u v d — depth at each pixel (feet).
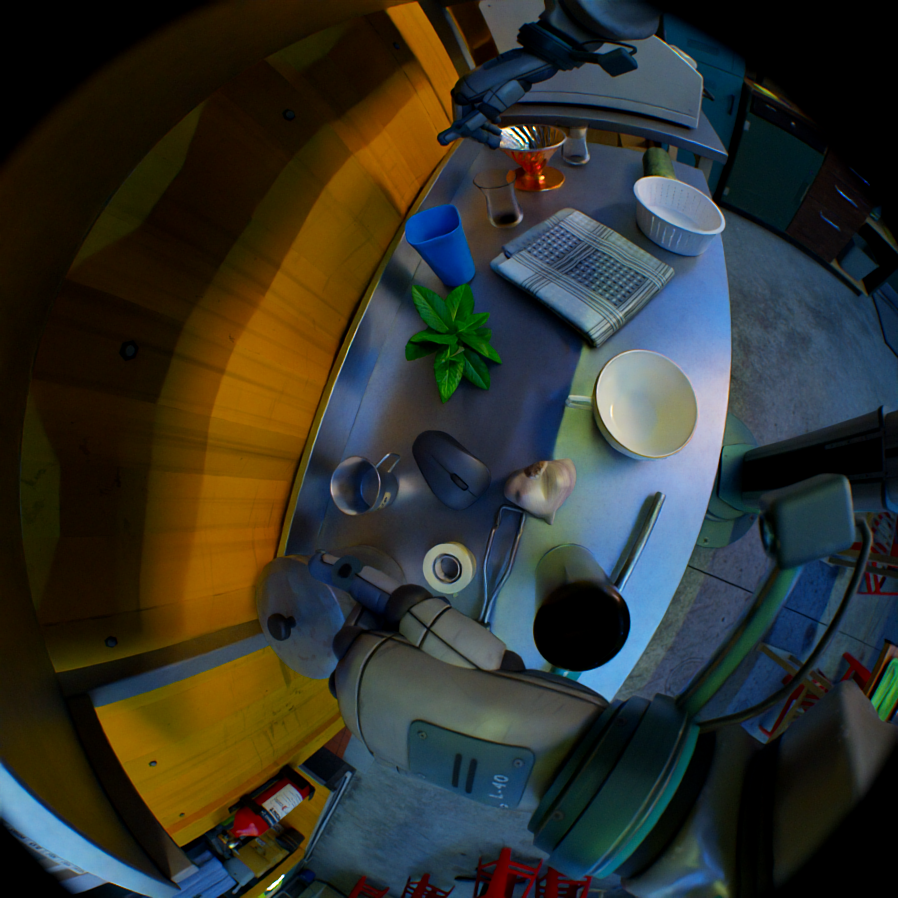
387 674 0.282
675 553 0.769
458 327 0.937
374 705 0.275
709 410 0.724
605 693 0.815
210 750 1.124
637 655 0.787
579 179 0.865
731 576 2.443
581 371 0.918
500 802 0.189
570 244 0.866
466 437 1.074
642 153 0.678
